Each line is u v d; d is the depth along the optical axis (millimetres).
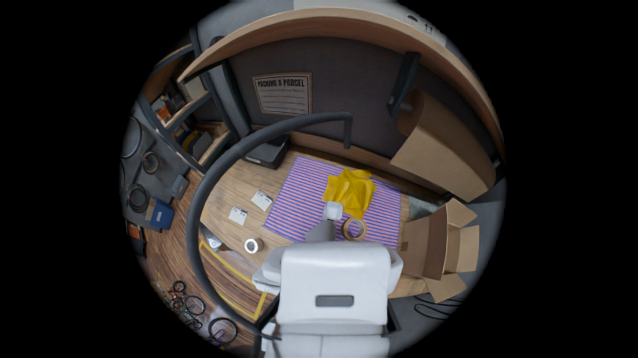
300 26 91
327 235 233
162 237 842
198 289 630
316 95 410
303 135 619
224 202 513
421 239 303
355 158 632
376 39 109
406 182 586
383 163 575
